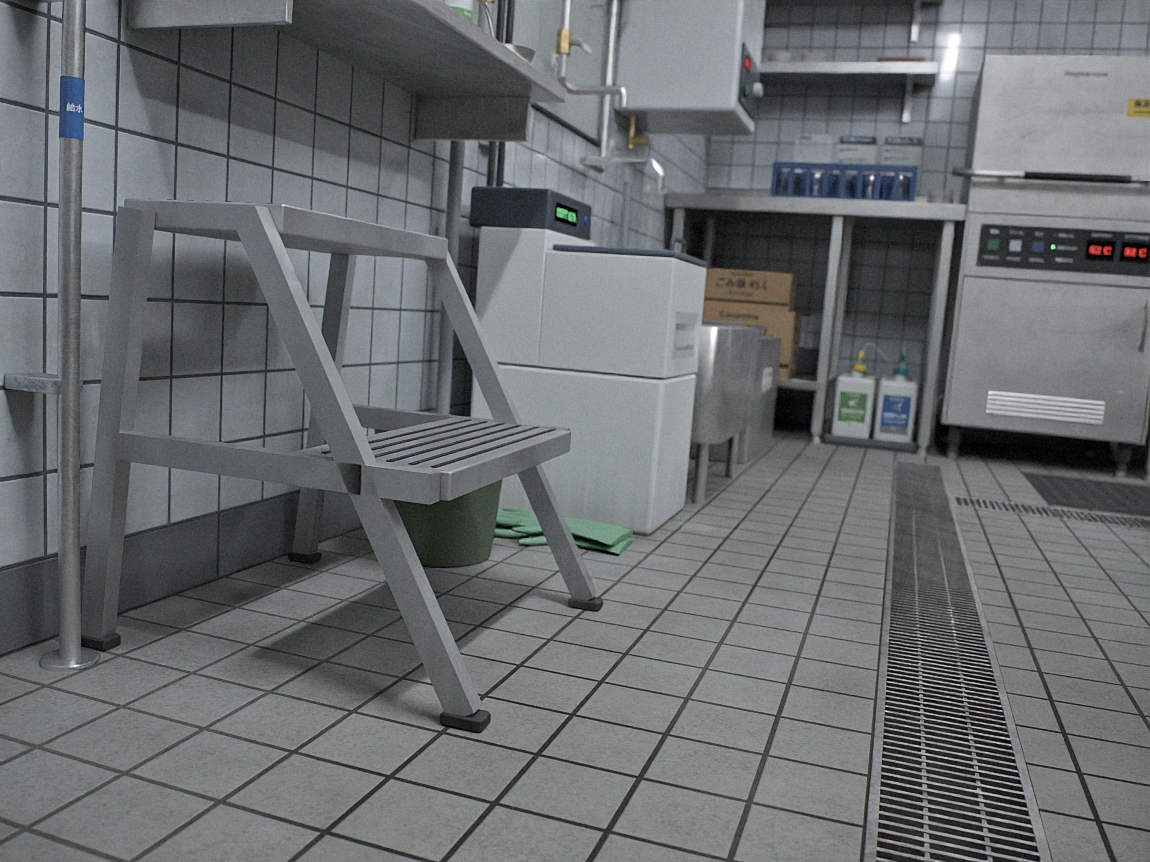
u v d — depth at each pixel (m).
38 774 0.781
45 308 1.019
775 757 0.923
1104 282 3.052
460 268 1.965
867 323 3.959
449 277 1.341
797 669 1.165
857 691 1.107
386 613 1.259
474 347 1.342
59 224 0.946
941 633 1.346
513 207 1.838
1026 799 0.869
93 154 1.055
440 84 1.601
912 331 3.906
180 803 0.758
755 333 2.438
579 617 1.303
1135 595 1.625
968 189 3.232
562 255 1.796
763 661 1.184
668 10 2.696
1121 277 3.034
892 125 3.845
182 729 0.885
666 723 0.983
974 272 3.174
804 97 3.942
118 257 0.989
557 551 1.340
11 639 1.023
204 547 1.311
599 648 1.189
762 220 3.960
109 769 0.800
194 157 1.207
